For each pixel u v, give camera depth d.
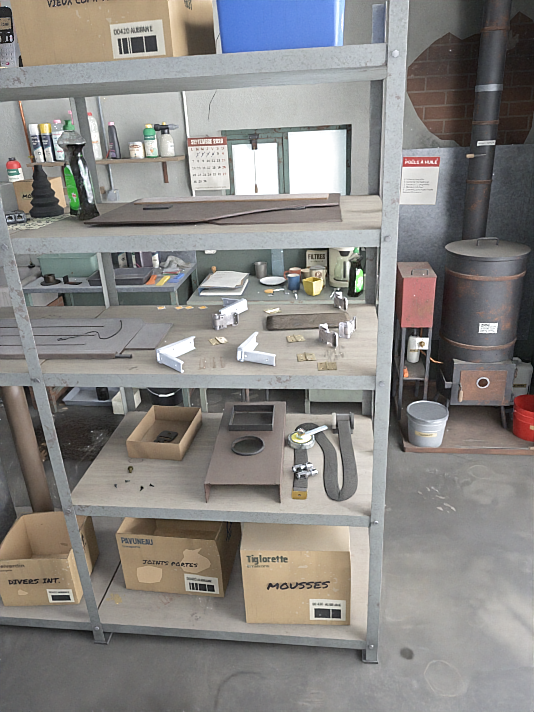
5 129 3.401
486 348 2.883
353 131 3.179
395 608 2.044
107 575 2.128
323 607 1.850
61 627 1.958
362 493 1.703
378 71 1.302
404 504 2.580
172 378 1.492
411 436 3.018
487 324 2.834
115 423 3.404
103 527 2.383
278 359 1.547
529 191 3.191
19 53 1.448
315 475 1.799
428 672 1.806
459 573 2.183
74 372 1.531
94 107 3.288
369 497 1.684
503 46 2.722
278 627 1.876
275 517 1.646
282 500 1.690
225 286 3.175
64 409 3.604
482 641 1.901
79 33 1.299
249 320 1.856
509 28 2.711
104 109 3.287
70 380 1.532
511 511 2.501
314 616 1.866
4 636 2.012
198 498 1.719
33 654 1.937
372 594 1.723
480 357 2.915
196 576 1.989
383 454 1.511
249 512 1.649
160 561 1.975
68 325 1.859
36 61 1.344
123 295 3.761
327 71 1.221
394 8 1.090
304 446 1.934
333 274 3.371
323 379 1.442
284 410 2.056
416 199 3.276
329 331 1.727
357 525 1.623
